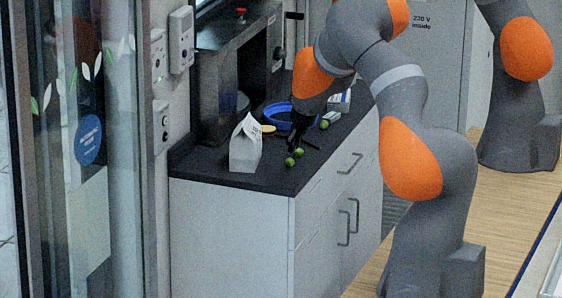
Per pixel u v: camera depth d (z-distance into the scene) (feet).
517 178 12.985
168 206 12.882
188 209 12.818
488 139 13.254
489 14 12.627
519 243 11.679
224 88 13.129
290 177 12.578
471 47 15.181
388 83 10.394
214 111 13.085
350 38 10.528
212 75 12.941
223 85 13.091
